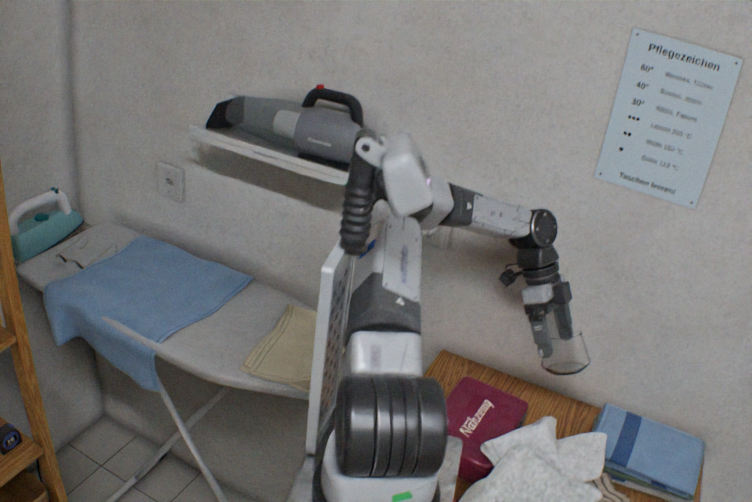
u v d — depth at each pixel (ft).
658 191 3.853
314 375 2.642
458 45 4.052
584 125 3.909
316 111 4.329
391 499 2.431
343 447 2.292
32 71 5.232
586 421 4.468
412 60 4.223
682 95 3.573
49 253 5.363
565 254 4.292
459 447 3.043
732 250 3.786
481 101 4.134
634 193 3.933
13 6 4.798
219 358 4.547
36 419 4.987
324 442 2.951
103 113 5.644
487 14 3.894
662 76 3.582
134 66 5.269
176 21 4.904
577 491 3.596
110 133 5.699
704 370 4.159
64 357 6.735
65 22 5.376
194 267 5.500
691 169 3.712
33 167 5.604
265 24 4.580
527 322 4.614
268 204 5.206
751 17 3.237
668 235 3.936
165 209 5.748
